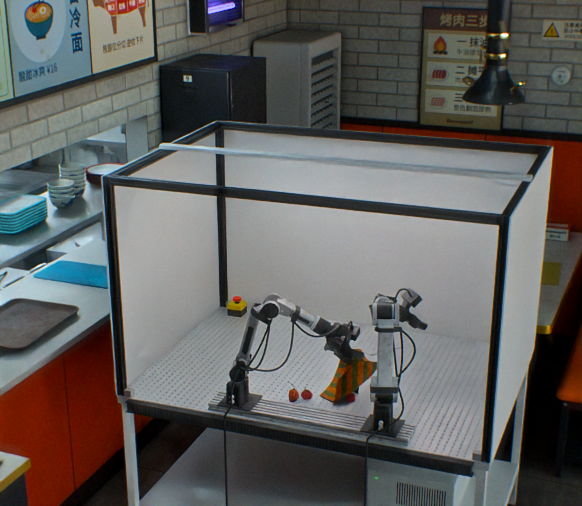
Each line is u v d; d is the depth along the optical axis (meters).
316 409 3.768
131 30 4.309
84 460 4.572
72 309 4.136
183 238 4.318
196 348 4.344
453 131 5.883
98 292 4.332
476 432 3.659
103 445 4.712
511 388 3.725
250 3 5.541
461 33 5.678
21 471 3.294
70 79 3.945
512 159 4.075
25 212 3.963
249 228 4.611
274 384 4.024
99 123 4.310
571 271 5.189
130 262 3.910
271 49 5.573
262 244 4.614
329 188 4.403
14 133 3.785
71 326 3.998
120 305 3.819
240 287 4.733
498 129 5.780
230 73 4.581
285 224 4.538
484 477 3.499
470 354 4.268
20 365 3.674
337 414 3.727
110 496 4.675
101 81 4.282
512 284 3.373
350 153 4.314
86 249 4.850
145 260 4.023
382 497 4.143
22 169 6.950
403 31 5.803
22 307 4.173
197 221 4.426
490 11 4.865
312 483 4.337
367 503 4.180
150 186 3.576
